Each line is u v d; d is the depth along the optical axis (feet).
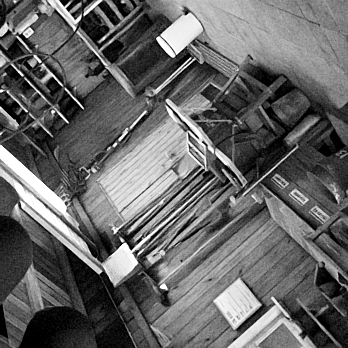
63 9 22.390
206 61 24.419
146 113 24.345
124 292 18.425
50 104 26.983
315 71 14.032
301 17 12.285
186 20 20.066
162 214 20.016
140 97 25.707
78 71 27.886
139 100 25.593
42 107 26.953
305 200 14.722
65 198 23.911
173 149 22.140
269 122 17.273
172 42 20.038
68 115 27.498
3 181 10.533
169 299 17.436
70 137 26.851
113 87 27.624
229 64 20.825
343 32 11.099
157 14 25.832
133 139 23.914
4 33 24.926
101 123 25.694
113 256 18.811
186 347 16.015
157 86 25.502
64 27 25.971
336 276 13.545
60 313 0.361
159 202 20.634
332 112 5.566
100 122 26.229
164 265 18.442
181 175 19.449
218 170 17.194
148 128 23.823
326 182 5.343
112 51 28.132
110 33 25.794
